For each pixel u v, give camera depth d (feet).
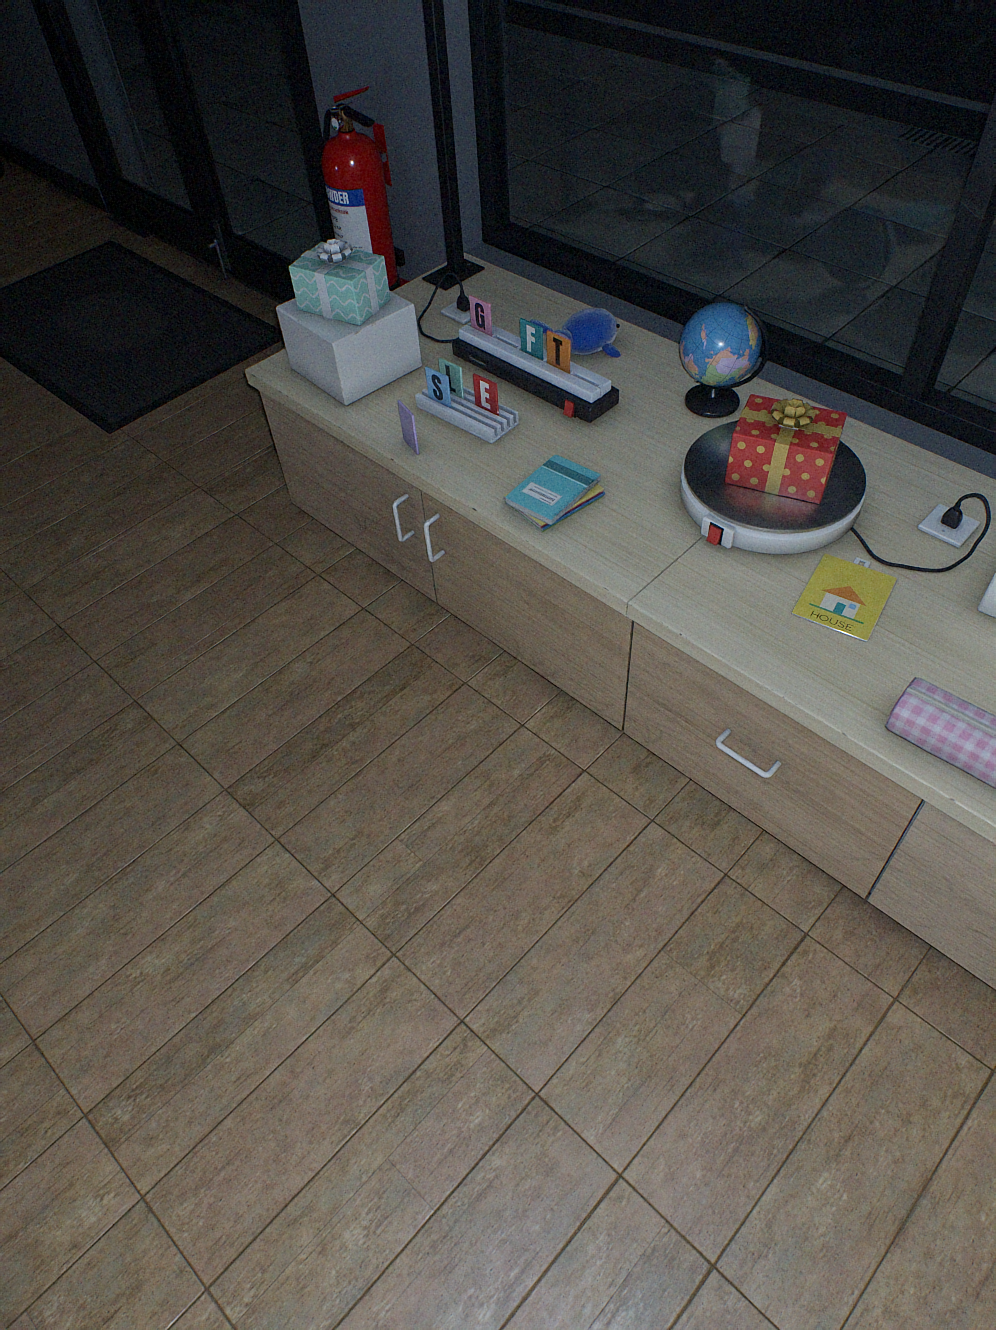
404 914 5.404
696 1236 4.309
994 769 3.914
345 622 6.922
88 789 6.060
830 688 4.400
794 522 4.864
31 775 6.151
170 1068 4.900
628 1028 4.931
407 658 6.668
